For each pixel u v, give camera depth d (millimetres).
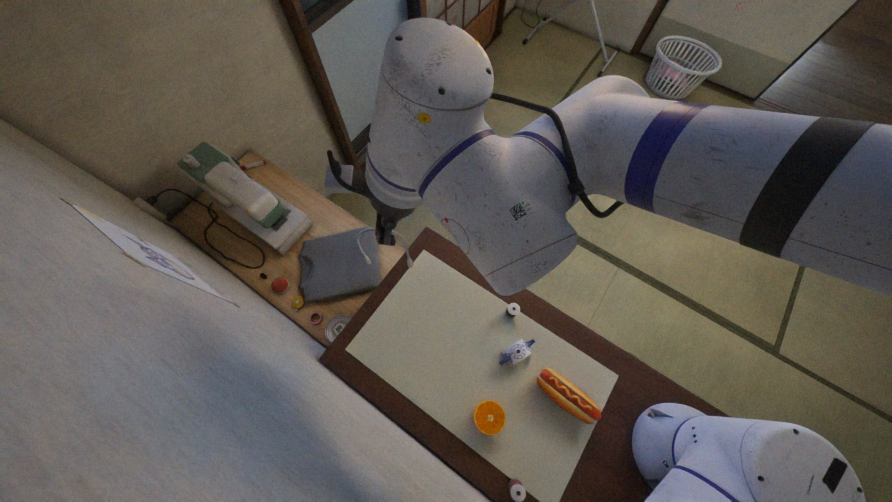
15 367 168
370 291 1245
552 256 288
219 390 301
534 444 732
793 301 1930
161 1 1000
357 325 837
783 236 226
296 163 1808
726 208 246
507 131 2425
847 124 211
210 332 436
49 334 209
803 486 462
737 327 1875
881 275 198
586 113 325
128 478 154
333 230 1344
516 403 763
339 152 2056
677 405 726
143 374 241
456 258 904
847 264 208
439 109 270
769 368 1791
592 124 318
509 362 778
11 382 158
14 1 785
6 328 188
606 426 747
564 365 794
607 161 310
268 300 1235
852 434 1669
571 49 2751
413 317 841
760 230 236
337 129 1863
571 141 313
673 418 687
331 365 800
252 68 1334
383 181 384
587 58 2709
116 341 256
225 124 1365
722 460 516
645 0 2407
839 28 2833
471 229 305
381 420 681
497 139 315
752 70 2387
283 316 1160
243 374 379
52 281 273
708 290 1959
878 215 188
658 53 2357
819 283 1970
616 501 693
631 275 1997
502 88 2589
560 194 314
